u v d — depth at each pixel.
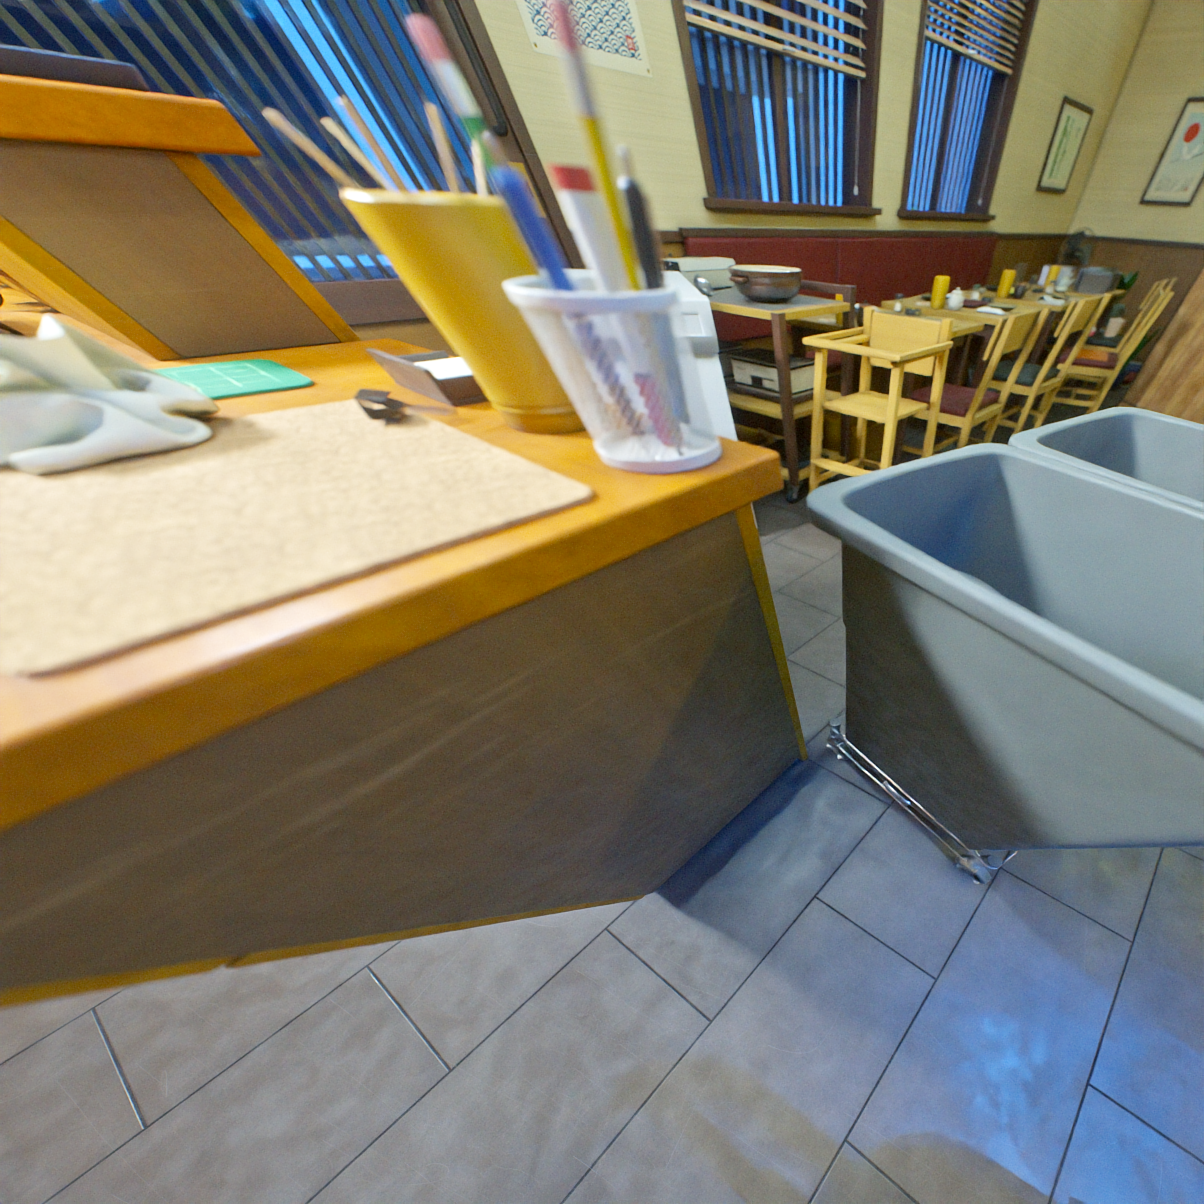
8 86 0.273
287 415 0.293
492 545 0.205
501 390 0.272
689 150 1.500
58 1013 0.689
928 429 1.626
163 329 0.366
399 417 0.294
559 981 0.743
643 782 0.473
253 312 0.393
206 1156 0.595
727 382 1.732
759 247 1.842
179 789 0.171
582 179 0.176
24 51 0.283
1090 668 0.231
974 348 3.120
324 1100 0.636
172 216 0.340
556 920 0.805
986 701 0.356
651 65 1.308
